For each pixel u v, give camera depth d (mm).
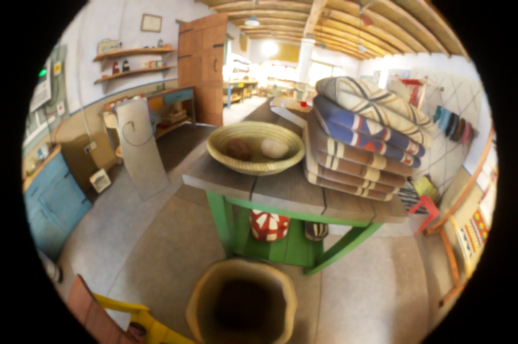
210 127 2415
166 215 918
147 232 758
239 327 397
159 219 874
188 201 1068
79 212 514
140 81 1307
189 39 1562
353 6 900
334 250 462
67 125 413
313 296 559
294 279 659
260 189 278
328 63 4647
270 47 3660
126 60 838
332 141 231
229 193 284
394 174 218
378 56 2707
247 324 417
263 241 657
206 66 1825
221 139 387
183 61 1836
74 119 495
